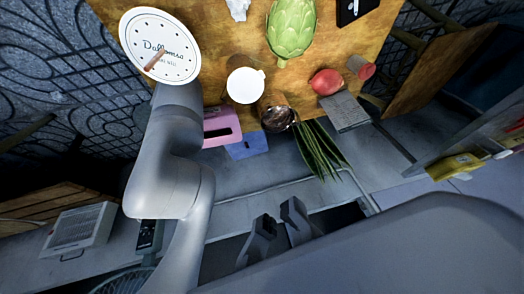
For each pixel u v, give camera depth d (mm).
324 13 329
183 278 177
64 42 603
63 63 651
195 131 264
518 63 824
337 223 1598
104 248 857
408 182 873
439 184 847
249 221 850
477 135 502
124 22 188
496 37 869
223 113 407
